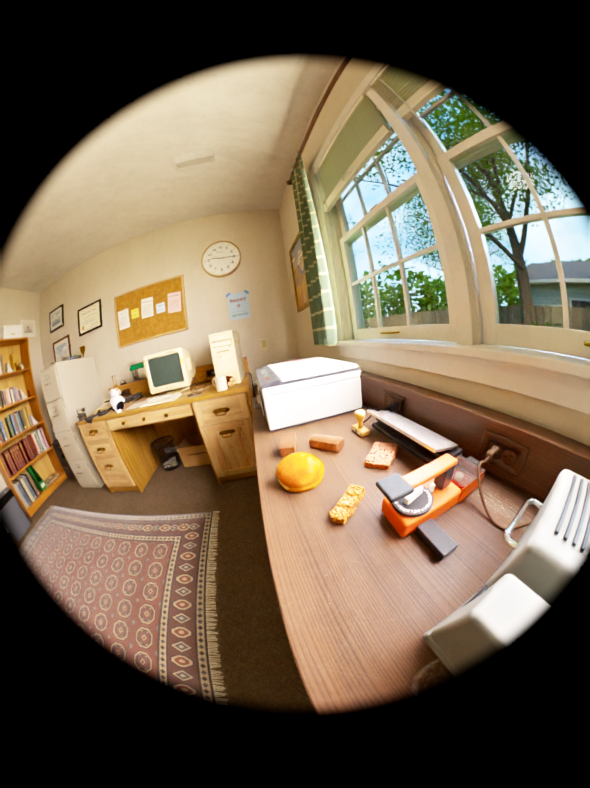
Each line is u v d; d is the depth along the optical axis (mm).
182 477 1477
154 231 1377
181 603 424
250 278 1821
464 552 157
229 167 896
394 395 595
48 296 968
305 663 64
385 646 71
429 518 226
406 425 463
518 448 212
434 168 246
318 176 742
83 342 1367
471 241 294
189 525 952
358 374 714
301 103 350
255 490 1318
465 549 160
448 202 276
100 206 603
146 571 538
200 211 1391
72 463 998
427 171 258
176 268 1578
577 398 115
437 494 249
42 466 836
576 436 115
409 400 536
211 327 1823
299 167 731
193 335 1788
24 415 649
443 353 416
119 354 1569
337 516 280
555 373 162
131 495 1153
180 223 1449
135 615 246
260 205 1569
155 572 553
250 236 1710
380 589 153
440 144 190
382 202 512
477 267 311
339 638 95
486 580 96
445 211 290
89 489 1075
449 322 454
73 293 1166
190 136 442
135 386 1599
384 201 501
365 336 915
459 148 144
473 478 274
